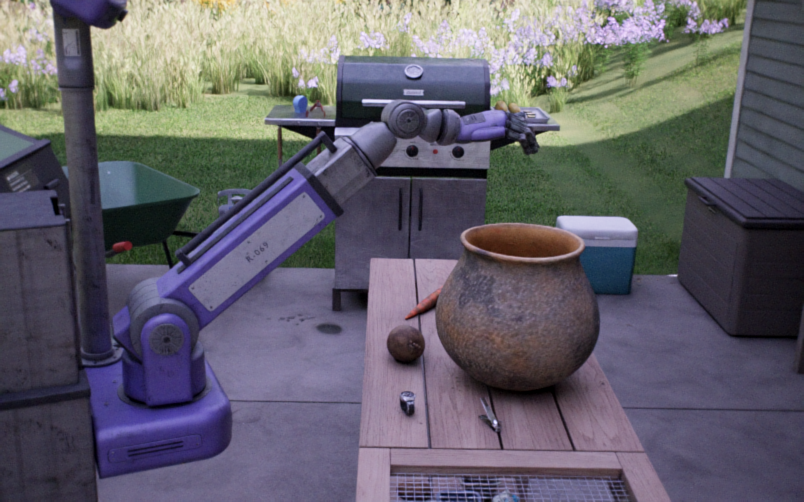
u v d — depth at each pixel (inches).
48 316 54.42
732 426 128.65
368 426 60.05
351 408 131.13
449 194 160.42
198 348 62.90
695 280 177.17
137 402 61.07
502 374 61.76
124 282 179.72
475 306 61.62
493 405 63.51
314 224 61.38
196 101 408.84
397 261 93.53
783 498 111.31
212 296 60.54
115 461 57.82
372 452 56.87
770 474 116.57
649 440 124.26
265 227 60.33
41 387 55.47
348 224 161.92
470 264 63.00
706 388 140.19
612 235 175.96
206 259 59.89
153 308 58.67
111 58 387.07
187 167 280.05
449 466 55.65
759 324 159.00
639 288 183.51
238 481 112.06
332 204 61.34
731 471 117.04
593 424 61.04
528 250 68.82
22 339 54.20
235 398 133.27
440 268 91.70
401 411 62.17
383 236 162.62
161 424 58.70
